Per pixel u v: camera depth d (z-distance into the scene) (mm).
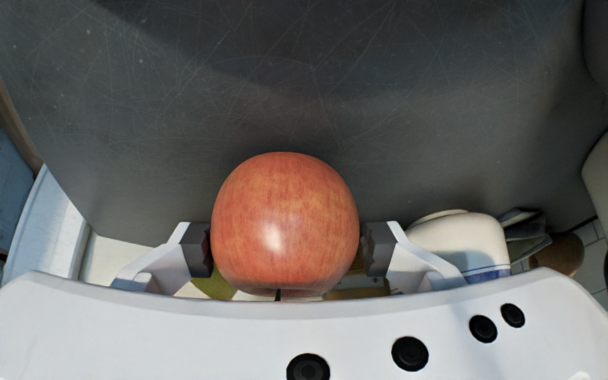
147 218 168
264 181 81
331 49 62
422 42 57
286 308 53
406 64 65
